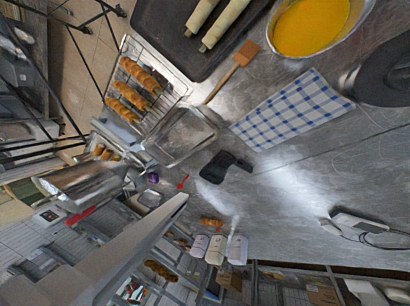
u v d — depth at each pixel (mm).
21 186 3557
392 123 274
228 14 252
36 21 1144
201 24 285
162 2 300
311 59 267
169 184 692
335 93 274
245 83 329
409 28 210
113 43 1218
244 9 260
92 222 2836
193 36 313
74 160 705
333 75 268
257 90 328
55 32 1376
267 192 489
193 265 3269
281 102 318
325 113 283
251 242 709
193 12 290
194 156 523
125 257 70
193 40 317
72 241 2347
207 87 367
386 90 232
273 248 666
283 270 1903
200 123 430
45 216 2074
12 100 2004
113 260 65
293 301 1977
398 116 266
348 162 342
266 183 469
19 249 2105
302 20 231
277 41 255
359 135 304
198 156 515
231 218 657
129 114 453
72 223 384
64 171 329
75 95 1792
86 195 324
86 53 1378
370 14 216
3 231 2121
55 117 2110
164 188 731
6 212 4723
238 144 426
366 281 1403
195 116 423
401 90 223
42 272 2098
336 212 420
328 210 438
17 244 2122
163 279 2944
